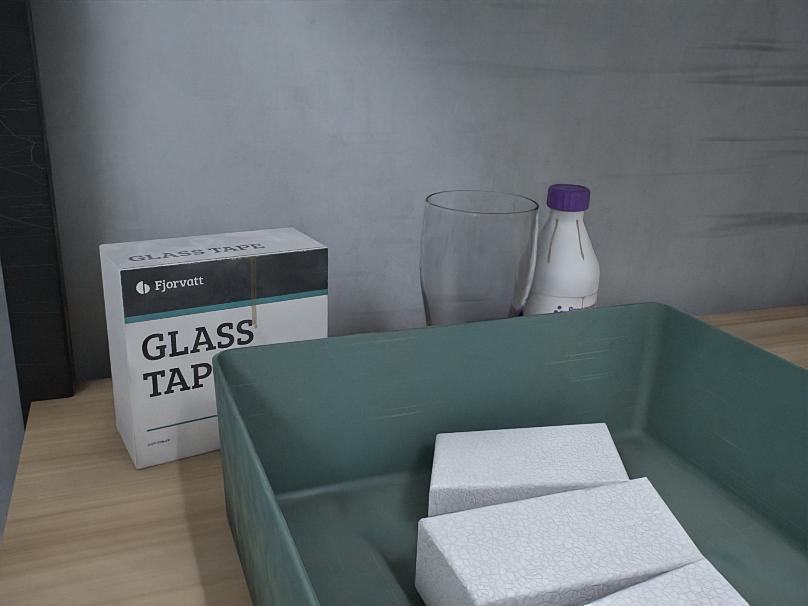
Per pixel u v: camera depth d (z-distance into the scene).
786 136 0.783
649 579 0.310
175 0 0.544
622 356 0.507
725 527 0.432
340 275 0.659
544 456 0.427
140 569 0.383
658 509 0.370
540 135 0.683
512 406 0.483
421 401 0.455
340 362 0.426
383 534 0.412
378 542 0.405
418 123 0.638
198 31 0.556
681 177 0.754
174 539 0.406
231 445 0.356
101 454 0.483
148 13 0.541
